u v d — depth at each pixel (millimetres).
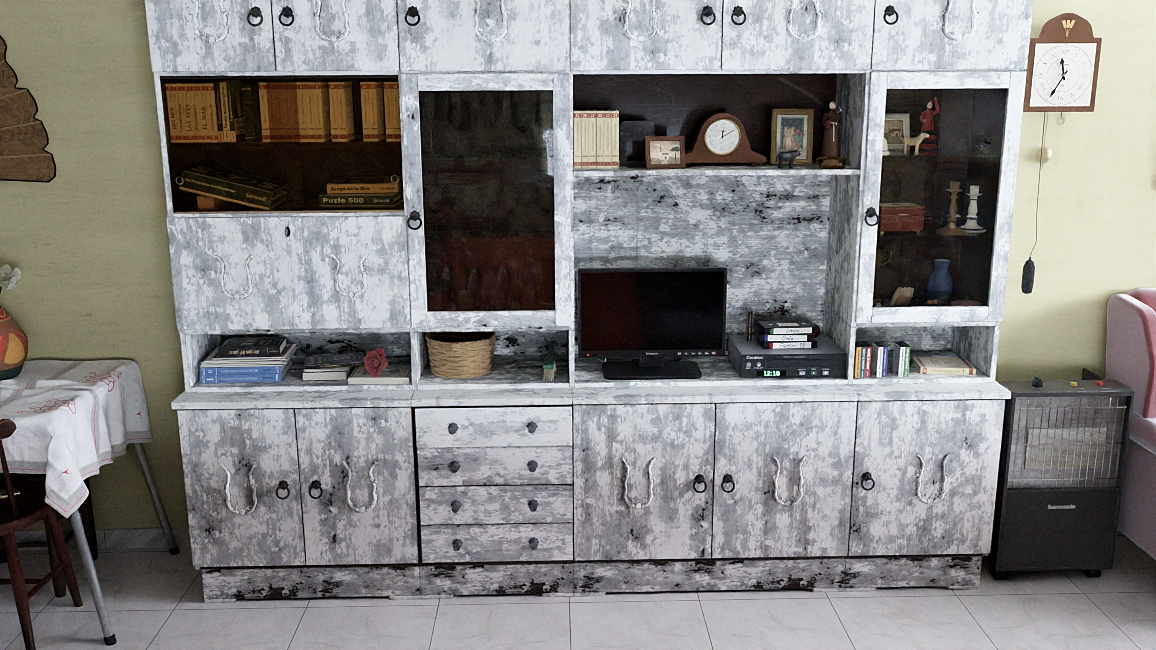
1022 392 3544
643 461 3514
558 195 3367
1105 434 3616
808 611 3545
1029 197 3812
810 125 3521
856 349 3560
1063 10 3656
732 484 3544
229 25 3210
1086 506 3652
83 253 3757
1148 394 3593
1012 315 3919
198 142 3344
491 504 3535
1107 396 3583
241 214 3370
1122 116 3752
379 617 3516
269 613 3544
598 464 3512
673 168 3420
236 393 3497
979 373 3631
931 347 3917
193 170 3411
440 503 3528
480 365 3609
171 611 3560
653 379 3574
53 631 3436
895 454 3536
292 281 3408
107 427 3512
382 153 3683
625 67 3276
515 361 3797
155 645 3351
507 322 3463
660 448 3505
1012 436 3608
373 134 3355
